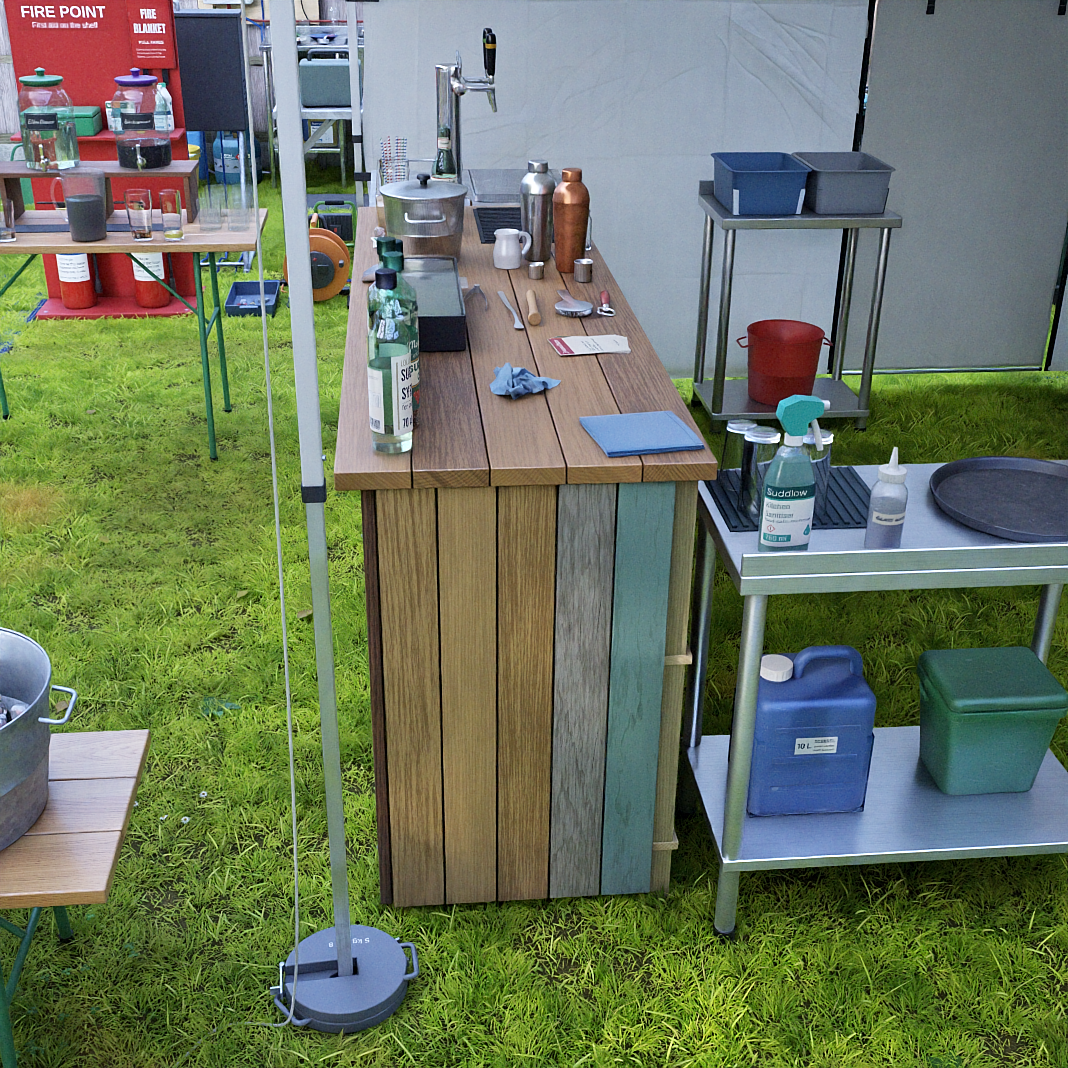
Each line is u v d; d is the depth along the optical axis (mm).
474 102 4690
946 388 5293
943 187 4975
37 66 5772
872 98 4802
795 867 2461
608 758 2454
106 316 6012
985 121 4882
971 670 2593
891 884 2681
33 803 2080
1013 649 2667
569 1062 2252
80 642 3473
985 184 4988
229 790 2936
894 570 2178
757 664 2259
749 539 2280
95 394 5158
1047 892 2665
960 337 5247
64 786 2192
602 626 2328
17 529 4058
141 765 2261
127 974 2441
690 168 4868
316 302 6232
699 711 2727
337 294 6377
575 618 2316
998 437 4809
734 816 2398
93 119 5704
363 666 3368
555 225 3208
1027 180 5000
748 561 2143
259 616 3610
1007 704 2510
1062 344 5298
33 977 2422
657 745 2452
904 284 5123
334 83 6562
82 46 5755
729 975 2458
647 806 2511
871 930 2559
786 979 2446
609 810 2507
